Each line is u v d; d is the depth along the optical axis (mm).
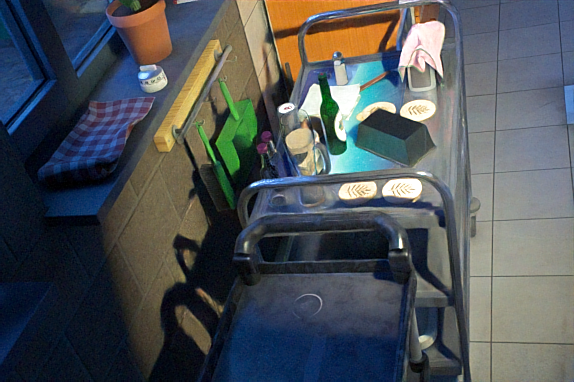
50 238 1563
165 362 2042
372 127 1894
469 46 3853
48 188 1618
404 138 1823
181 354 2135
